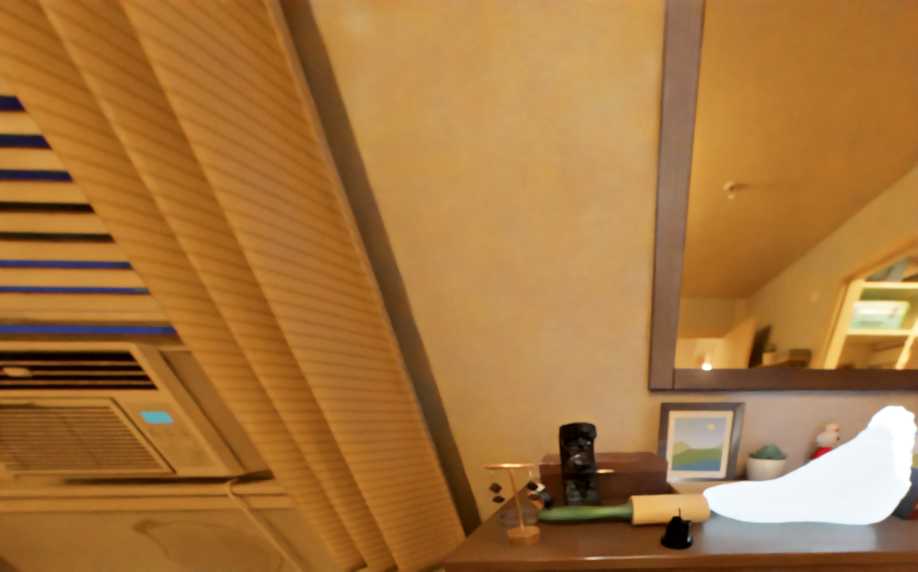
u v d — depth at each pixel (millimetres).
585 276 551
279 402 483
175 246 413
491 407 666
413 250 523
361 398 513
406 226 507
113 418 647
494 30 408
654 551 343
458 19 402
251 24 347
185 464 678
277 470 561
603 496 553
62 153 343
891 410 371
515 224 511
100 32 309
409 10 397
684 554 335
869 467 377
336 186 400
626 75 432
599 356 621
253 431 521
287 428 551
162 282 412
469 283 550
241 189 360
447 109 442
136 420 626
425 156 466
